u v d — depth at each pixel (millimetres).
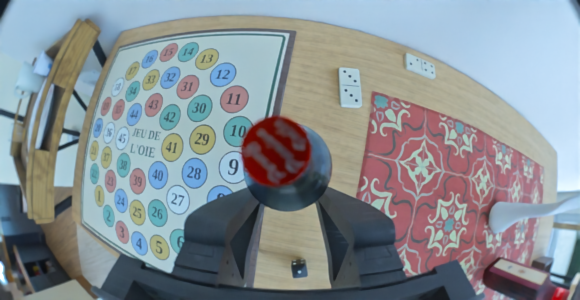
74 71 155
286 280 180
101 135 198
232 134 191
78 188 197
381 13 170
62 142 618
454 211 181
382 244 68
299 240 184
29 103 176
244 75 198
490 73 168
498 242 167
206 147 190
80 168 201
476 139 189
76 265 885
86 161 195
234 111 194
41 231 883
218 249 66
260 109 193
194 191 186
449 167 187
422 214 182
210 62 202
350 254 70
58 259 885
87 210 186
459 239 175
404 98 198
